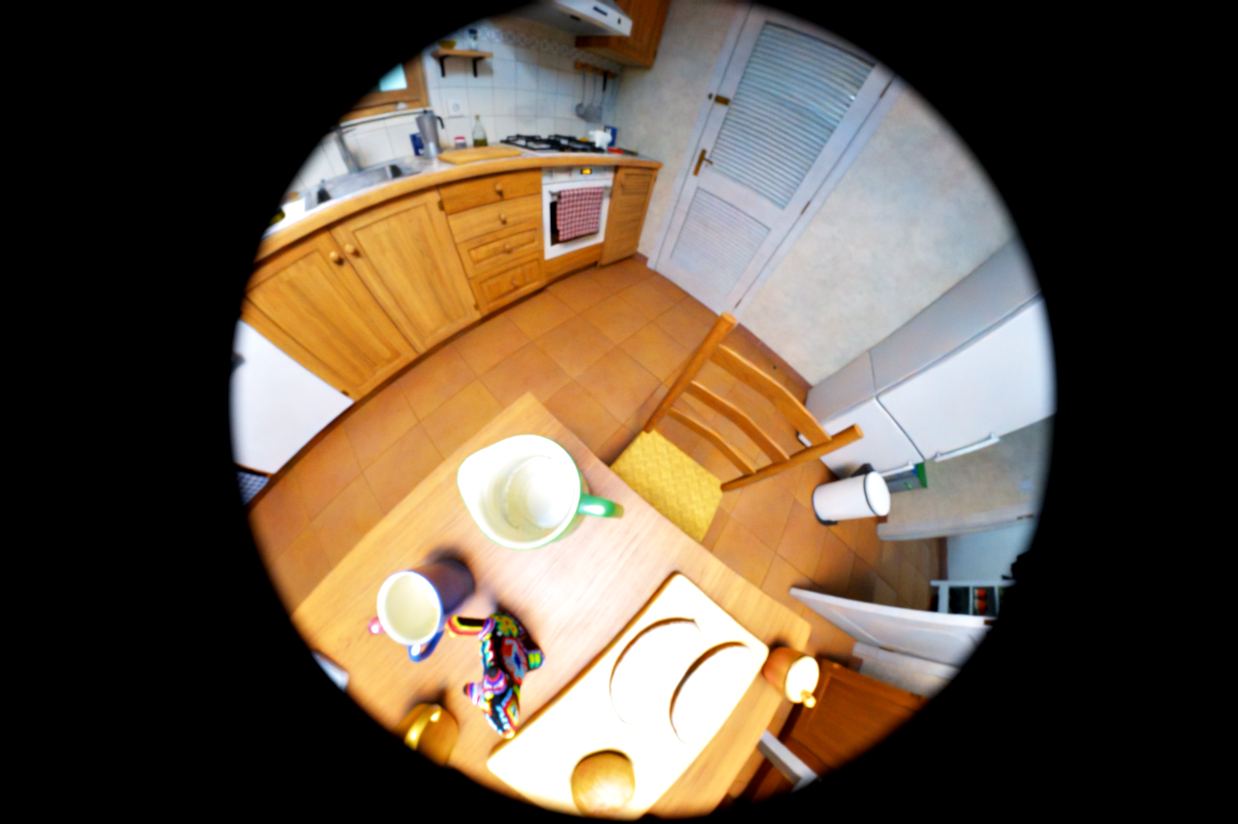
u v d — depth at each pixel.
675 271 1.925
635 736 0.163
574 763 0.129
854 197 0.818
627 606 0.271
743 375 0.446
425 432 0.908
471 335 1.222
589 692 0.187
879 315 1.104
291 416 0.479
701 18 0.496
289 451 0.503
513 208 0.871
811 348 1.578
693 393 0.546
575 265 1.583
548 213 1.076
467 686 0.109
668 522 0.346
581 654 0.224
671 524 0.345
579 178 1.034
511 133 0.875
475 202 0.712
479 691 0.109
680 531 0.343
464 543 0.252
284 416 0.449
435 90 0.450
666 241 1.770
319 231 0.321
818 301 1.336
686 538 0.340
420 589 0.191
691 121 1.004
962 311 0.598
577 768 0.121
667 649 0.225
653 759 0.147
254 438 0.343
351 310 0.555
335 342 0.552
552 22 0.425
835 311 1.295
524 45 0.501
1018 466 0.565
